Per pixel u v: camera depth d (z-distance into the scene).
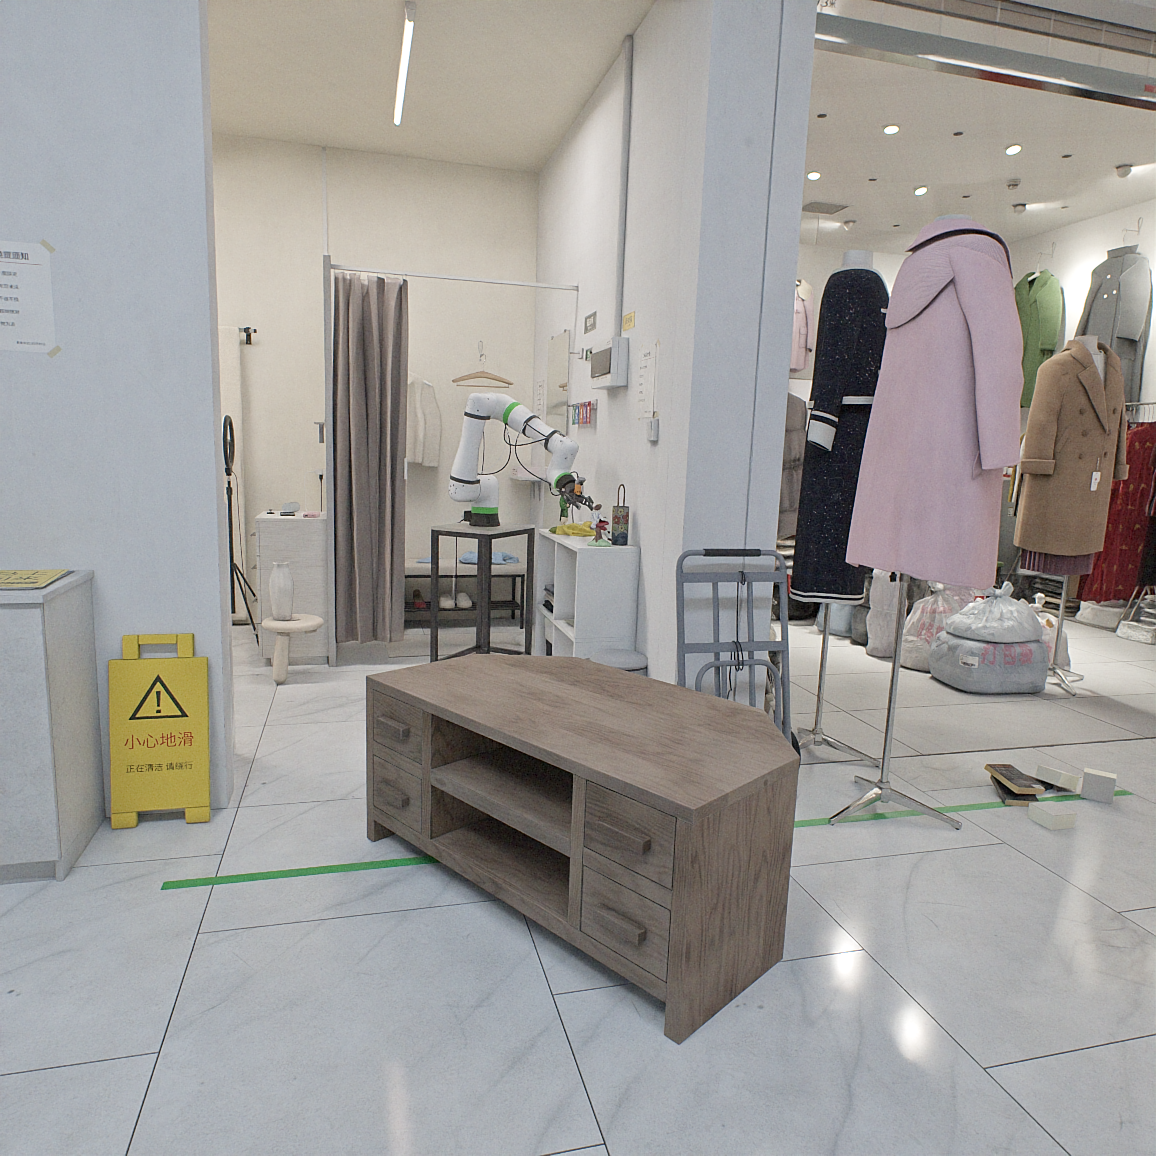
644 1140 1.428
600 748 1.880
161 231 2.332
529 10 3.329
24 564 2.382
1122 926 2.148
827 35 2.877
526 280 5.391
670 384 3.008
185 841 2.423
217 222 4.868
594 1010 1.755
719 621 3.001
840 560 2.930
